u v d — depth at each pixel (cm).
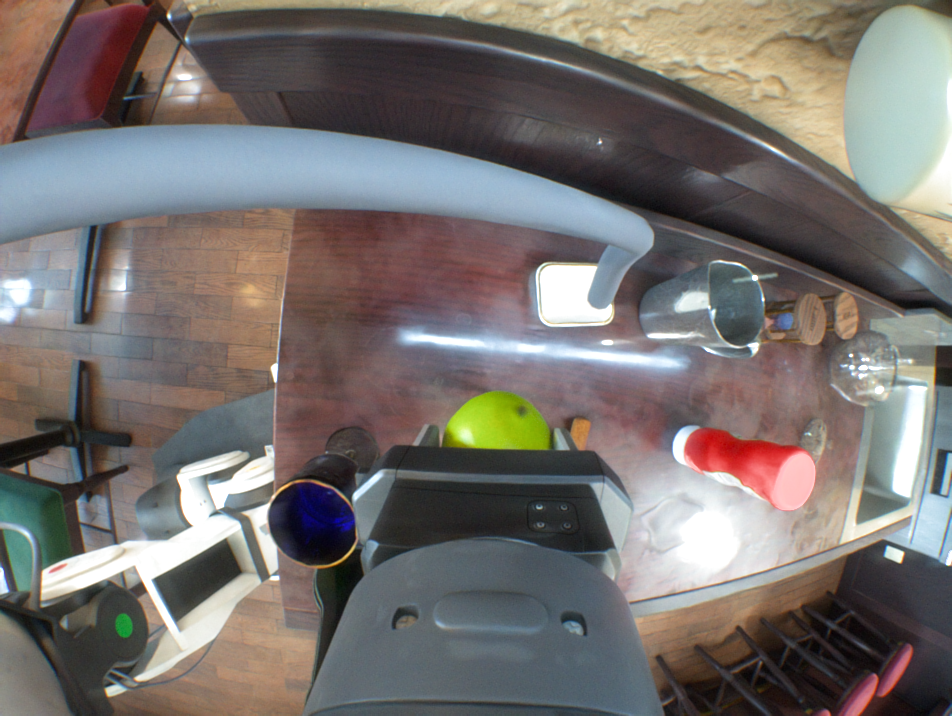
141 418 103.6
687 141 19.7
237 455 83.4
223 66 14.8
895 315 40.6
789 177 20.2
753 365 41.4
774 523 43.6
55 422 93.7
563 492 13.9
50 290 93.9
